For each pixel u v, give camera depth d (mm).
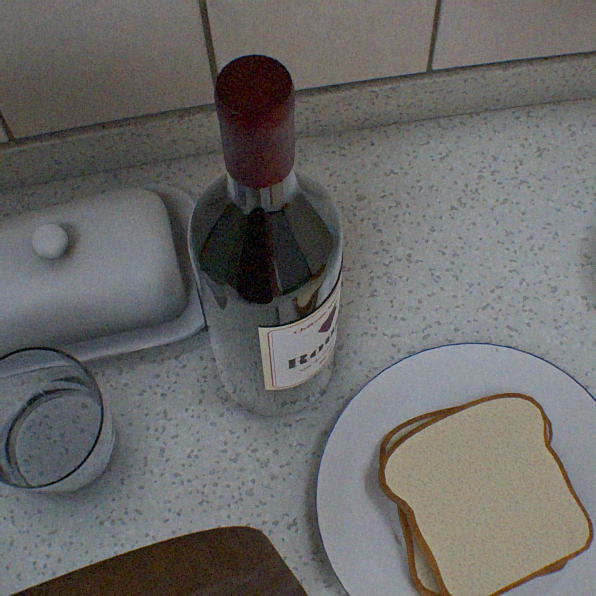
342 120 670
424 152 676
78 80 583
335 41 592
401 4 568
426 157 674
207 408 606
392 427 585
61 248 568
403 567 552
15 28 525
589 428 575
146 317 608
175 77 599
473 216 654
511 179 665
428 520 537
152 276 580
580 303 626
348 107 656
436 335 620
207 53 584
